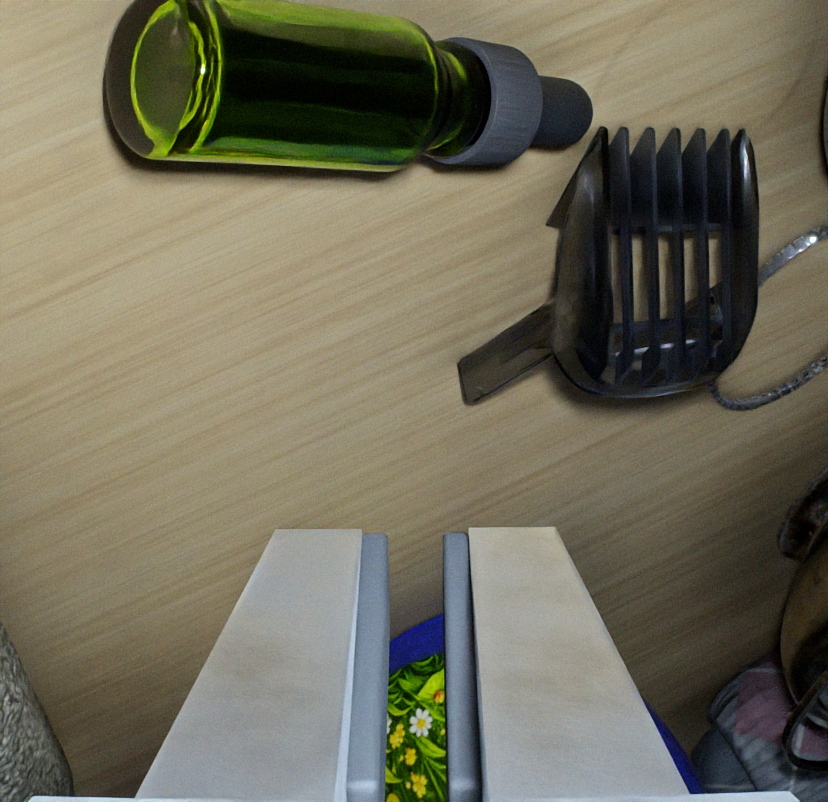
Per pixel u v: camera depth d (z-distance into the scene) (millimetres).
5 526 335
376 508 396
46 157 264
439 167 311
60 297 291
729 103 336
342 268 321
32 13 241
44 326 295
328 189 302
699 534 494
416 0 275
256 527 378
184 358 320
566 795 86
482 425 389
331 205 305
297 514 382
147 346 312
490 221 331
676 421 432
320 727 94
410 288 336
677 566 505
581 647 105
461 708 105
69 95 256
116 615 380
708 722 639
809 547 515
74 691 398
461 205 323
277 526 382
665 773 88
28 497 331
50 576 356
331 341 337
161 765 90
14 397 306
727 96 334
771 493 496
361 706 106
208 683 100
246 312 318
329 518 390
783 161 362
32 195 269
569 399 398
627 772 88
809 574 486
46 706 398
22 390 305
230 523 372
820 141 362
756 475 481
